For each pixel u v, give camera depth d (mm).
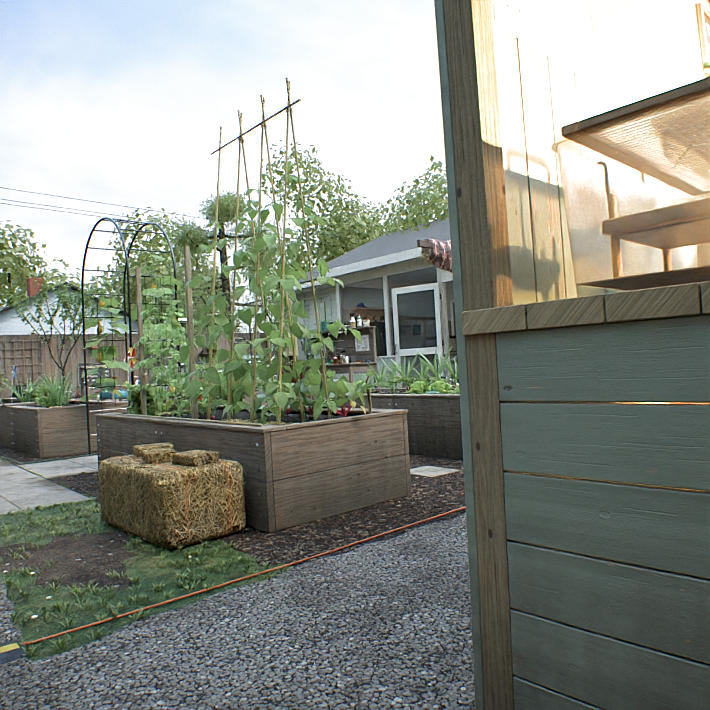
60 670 1546
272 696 1388
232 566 2362
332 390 3439
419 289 9780
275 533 2814
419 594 1972
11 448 6932
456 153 1001
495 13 1120
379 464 3319
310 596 2007
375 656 1562
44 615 1927
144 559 2499
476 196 974
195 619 1857
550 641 890
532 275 1153
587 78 1367
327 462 3073
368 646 1621
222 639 1707
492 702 972
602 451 825
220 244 3474
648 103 815
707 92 768
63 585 2210
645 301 766
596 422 831
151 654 1627
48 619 1862
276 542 2666
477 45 970
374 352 8986
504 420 945
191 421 3460
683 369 742
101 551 2637
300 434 2968
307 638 1684
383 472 3337
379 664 1518
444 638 1642
